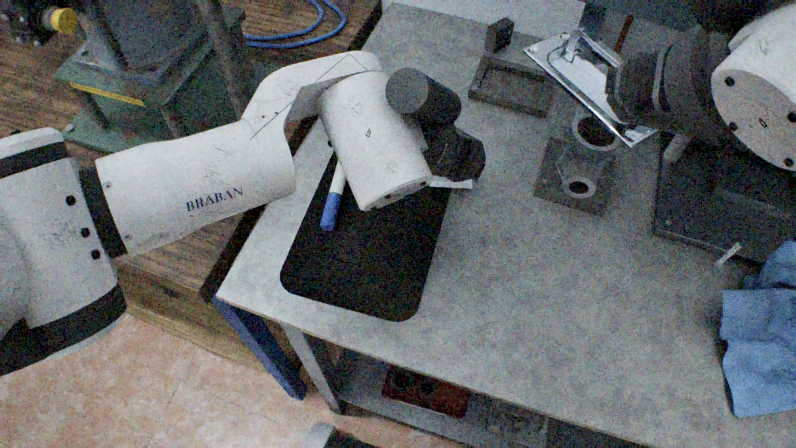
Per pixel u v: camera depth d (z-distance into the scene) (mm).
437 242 633
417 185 409
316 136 719
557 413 526
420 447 1301
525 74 778
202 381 1378
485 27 852
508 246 631
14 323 242
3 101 764
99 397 1341
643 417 522
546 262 620
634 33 774
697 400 530
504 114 746
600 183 650
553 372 550
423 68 795
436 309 587
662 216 641
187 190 326
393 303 587
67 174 278
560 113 750
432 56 810
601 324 579
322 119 409
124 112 728
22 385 1345
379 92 394
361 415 1342
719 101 230
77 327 273
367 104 388
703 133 310
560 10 792
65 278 268
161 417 1322
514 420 1148
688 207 649
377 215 648
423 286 599
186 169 326
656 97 342
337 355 1427
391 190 383
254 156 346
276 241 631
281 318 579
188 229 343
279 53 811
